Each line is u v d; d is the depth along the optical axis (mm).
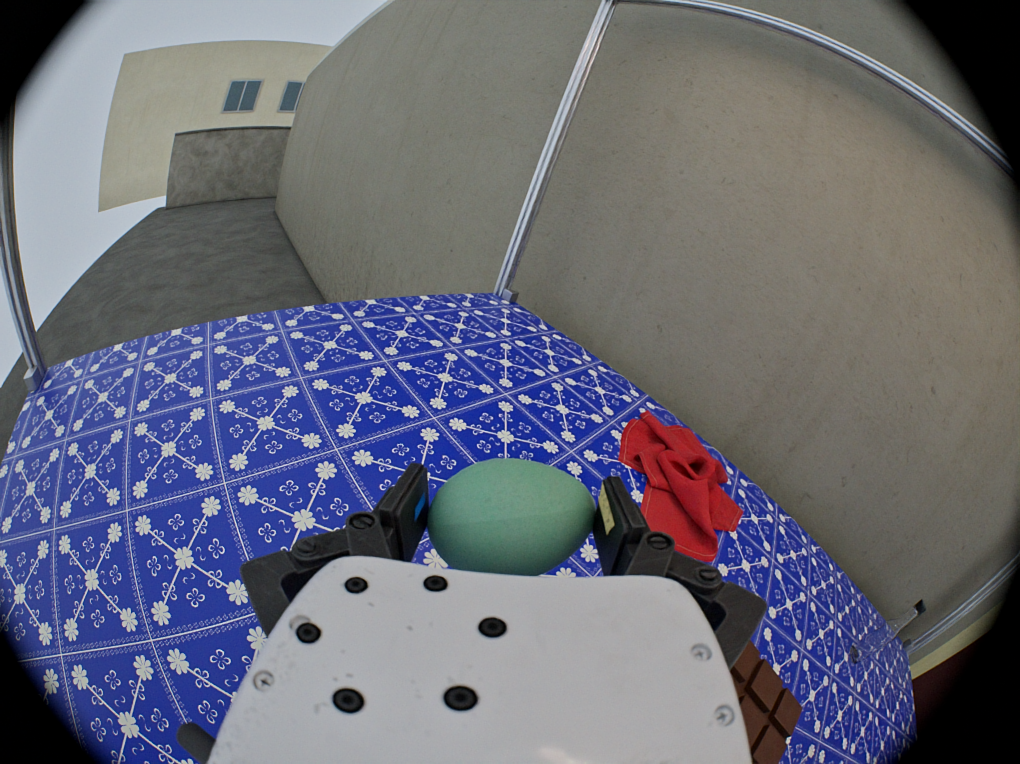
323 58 2509
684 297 624
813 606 233
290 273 2591
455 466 345
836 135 227
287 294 2259
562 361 638
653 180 602
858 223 273
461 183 1044
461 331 610
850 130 189
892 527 232
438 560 248
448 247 1153
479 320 676
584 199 743
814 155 298
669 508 376
